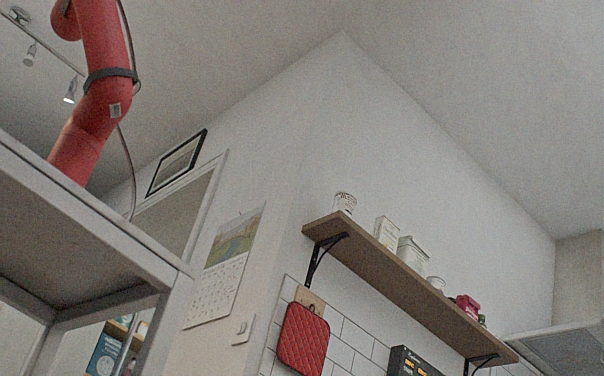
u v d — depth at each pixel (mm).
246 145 2909
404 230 2688
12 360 3335
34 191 972
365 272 2416
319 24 2771
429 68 2797
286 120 2719
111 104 1229
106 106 1230
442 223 2865
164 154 3760
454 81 2816
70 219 1005
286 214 2317
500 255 3092
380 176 2677
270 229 2350
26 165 972
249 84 3158
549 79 2679
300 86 2786
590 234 3317
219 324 2284
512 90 2771
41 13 3159
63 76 3480
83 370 3389
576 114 2780
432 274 2733
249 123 3013
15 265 1286
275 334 2126
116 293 1249
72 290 1307
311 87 2696
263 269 2244
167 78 3278
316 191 2422
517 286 3118
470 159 3134
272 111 2880
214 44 3017
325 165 2487
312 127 2506
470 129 3005
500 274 3053
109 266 1178
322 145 2504
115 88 1230
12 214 1121
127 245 1059
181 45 3077
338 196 2332
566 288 3260
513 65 2672
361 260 2360
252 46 2965
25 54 3424
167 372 2396
